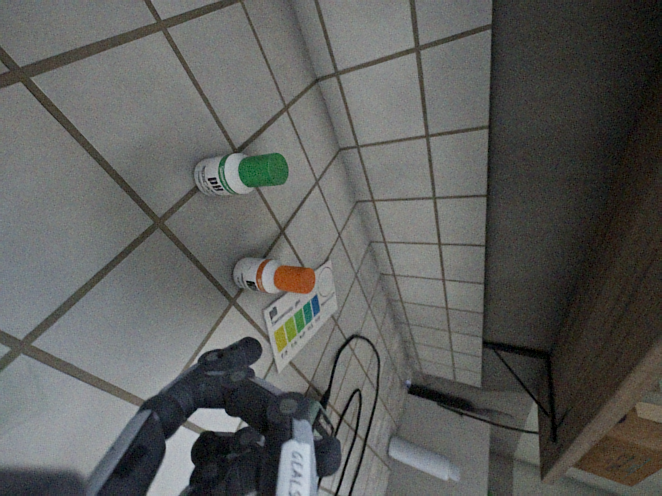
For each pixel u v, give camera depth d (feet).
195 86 0.744
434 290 1.956
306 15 1.070
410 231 1.650
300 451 0.312
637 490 3.143
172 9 0.683
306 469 0.294
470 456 2.728
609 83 0.905
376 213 1.653
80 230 0.552
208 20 0.767
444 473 2.186
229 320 0.880
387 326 2.250
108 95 0.581
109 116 0.584
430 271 1.831
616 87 0.905
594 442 1.295
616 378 0.959
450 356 2.543
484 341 2.221
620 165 1.024
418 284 1.977
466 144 1.179
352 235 1.612
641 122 0.889
